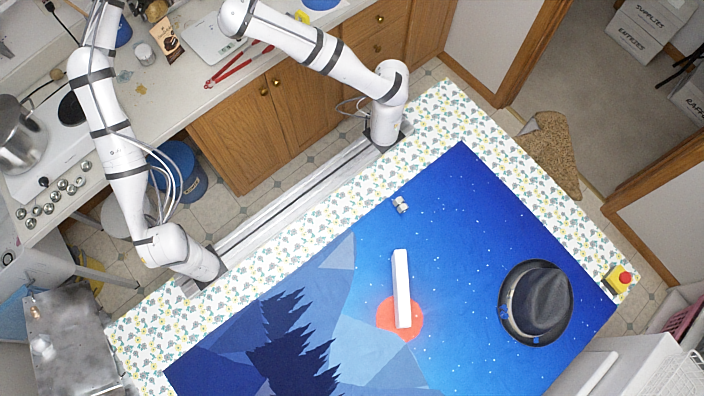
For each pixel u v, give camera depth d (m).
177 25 1.384
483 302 1.161
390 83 0.975
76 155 1.168
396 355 1.116
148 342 1.131
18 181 1.098
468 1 1.912
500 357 1.107
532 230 1.236
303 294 1.179
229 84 1.286
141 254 0.848
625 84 2.366
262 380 1.095
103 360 1.061
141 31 1.383
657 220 1.752
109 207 1.827
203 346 1.128
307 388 1.087
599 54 2.449
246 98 1.436
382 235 1.238
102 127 0.751
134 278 1.976
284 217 1.227
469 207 1.265
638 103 2.316
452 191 1.284
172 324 1.150
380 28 1.665
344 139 2.233
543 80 2.367
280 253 1.223
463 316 1.150
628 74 2.395
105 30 0.768
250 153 1.738
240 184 1.884
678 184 1.526
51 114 1.180
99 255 2.019
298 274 1.200
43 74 1.325
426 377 1.093
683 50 2.353
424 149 1.338
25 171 1.097
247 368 1.107
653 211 1.744
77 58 0.705
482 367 1.098
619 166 2.162
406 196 1.280
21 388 1.395
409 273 1.196
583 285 1.171
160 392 1.081
